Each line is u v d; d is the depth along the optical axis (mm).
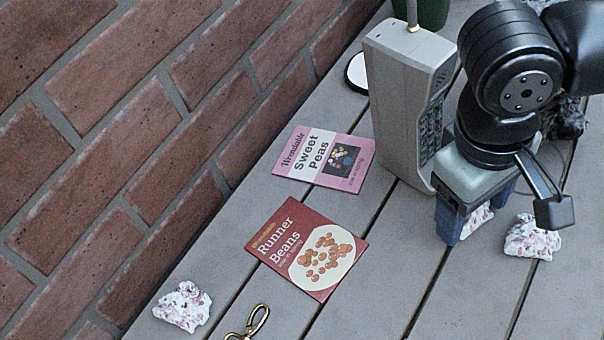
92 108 398
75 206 413
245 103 587
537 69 284
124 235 481
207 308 488
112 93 412
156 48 439
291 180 590
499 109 314
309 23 651
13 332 388
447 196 417
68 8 347
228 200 591
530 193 507
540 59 280
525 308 429
